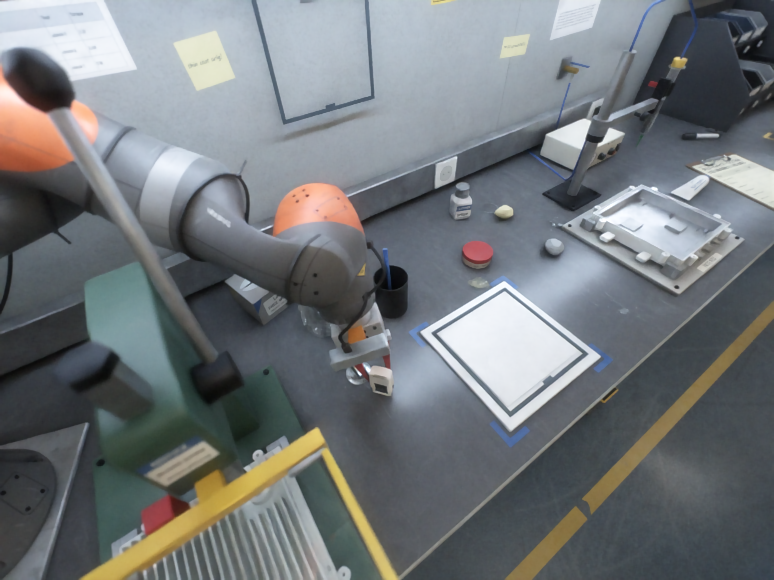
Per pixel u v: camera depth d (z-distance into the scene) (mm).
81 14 511
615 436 1429
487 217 1067
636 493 1291
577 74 1242
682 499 1272
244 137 740
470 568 1164
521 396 668
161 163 416
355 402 684
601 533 1214
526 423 644
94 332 334
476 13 872
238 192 461
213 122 691
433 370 724
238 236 414
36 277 681
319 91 771
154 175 410
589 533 1215
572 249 956
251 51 655
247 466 554
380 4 733
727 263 898
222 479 349
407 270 926
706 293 834
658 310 806
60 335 735
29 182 392
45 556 527
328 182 927
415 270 925
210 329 819
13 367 720
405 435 637
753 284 1946
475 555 1186
